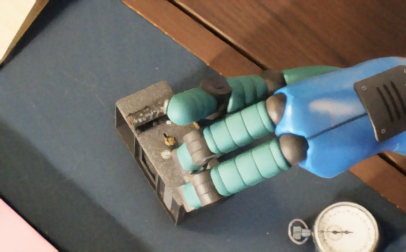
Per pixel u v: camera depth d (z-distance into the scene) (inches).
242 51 29.66
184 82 28.76
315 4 30.78
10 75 28.39
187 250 25.90
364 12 30.80
